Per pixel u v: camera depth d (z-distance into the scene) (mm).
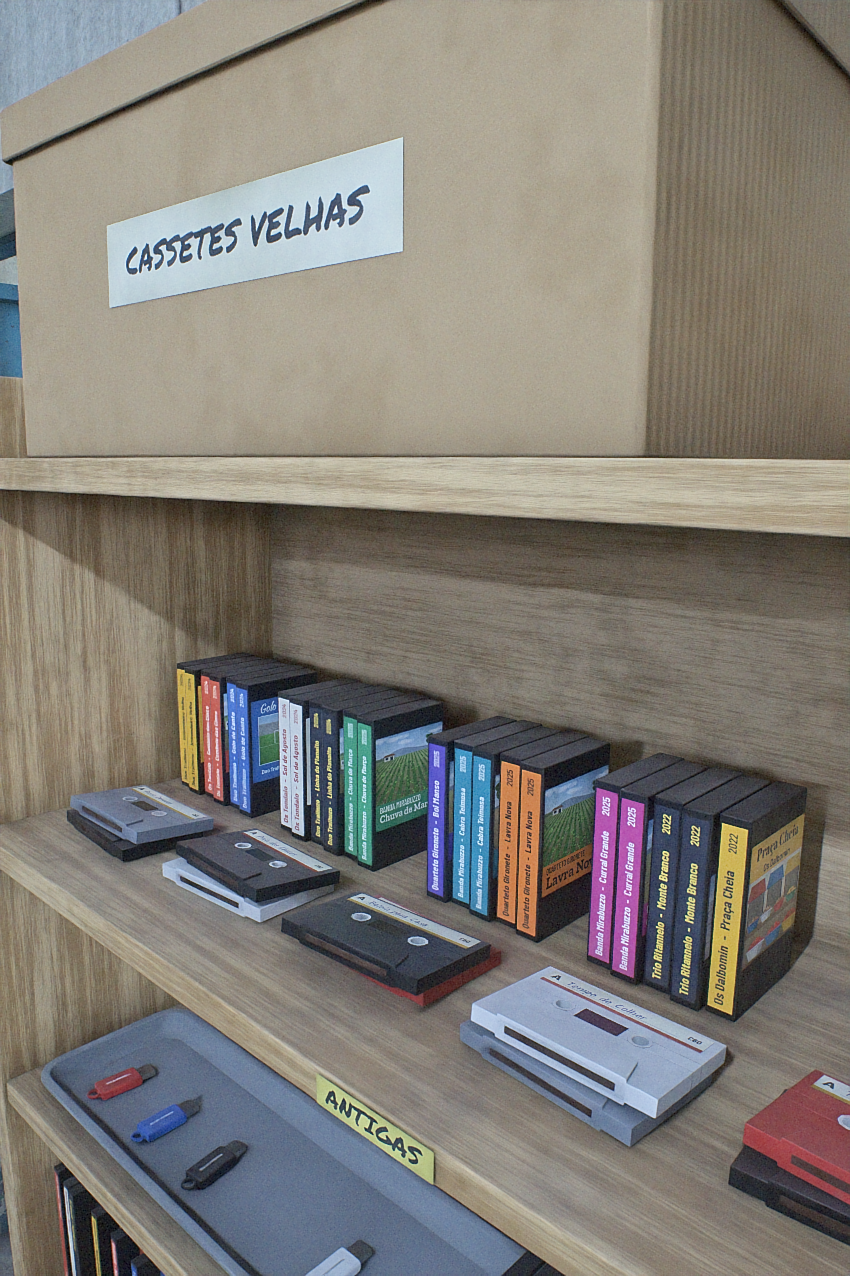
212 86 416
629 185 294
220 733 750
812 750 542
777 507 249
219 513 827
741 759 574
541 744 571
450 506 329
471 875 576
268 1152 669
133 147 460
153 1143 675
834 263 427
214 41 404
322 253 384
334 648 828
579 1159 373
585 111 300
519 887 550
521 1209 350
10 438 684
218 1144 676
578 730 656
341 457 368
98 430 513
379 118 356
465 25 325
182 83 429
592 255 306
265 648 884
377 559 776
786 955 509
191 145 431
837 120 409
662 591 597
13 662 708
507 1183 360
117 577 763
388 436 374
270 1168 653
